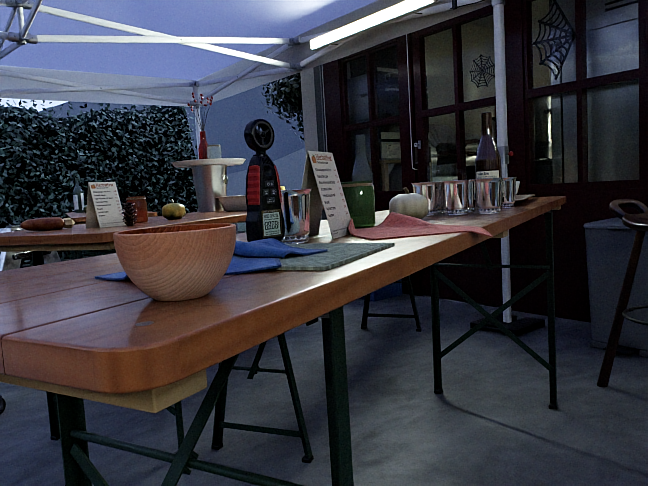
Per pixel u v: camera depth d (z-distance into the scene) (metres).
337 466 0.596
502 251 3.147
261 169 0.767
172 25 4.709
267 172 0.780
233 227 0.465
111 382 0.323
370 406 2.170
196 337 0.352
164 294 0.446
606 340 2.675
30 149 8.306
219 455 1.836
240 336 0.391
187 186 9.217
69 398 0.807
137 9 4.582
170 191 9.081
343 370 0.575
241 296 0.459
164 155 9.132
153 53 5.316
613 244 2.588
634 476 1.564
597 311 2.691
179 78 5.920
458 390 2.282
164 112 9.442
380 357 2.780
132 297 0.484
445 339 3.030
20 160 7.948
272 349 3.033
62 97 5.256
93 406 2.342
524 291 2.062
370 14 3.870
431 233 0.898
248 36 4.686
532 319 3.194
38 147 8.426
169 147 9.094
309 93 5.057
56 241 1.577
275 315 0.428
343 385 0.574
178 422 1.829
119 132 8.736
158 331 0.355
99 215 1.806
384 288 4.181
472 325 3.199
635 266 2.098
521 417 1.991
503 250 3.141
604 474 1.583
